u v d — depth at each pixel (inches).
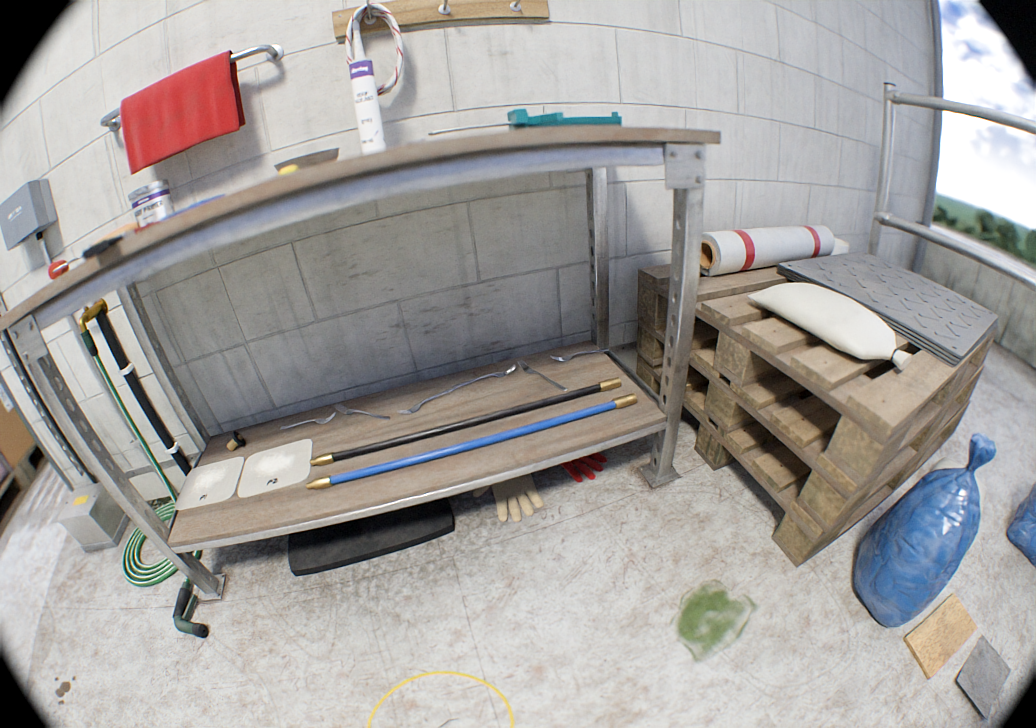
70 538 32.09
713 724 18.98
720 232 38.60
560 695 22.79
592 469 41.62
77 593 25.16
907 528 19.02
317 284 36.05
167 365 31.63
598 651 25.40
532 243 41.06
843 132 44.14
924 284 33.71
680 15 30.82
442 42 27.80
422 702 22.68
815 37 34.47
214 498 29.42
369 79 23.98
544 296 44.72
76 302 14.23
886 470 26.79
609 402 35.60
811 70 37.36
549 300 45.17
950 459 30.24
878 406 19.64
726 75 35.89
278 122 27.00
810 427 26.86
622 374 40.62
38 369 14.30
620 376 40.35
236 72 21.89
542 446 32.87
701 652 23.85
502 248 40.37
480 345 45.41
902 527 19.55
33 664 14.58
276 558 33.74
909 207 58.25
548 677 24.07
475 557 33.77
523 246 40.94
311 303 36.77
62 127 16.49
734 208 46.02
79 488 32.46
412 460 31.76
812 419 27.57
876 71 39.08
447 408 38.56
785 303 28.54
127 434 34.89
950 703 12.28
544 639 26.73
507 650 26.18
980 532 22.92
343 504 28.90
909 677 16.04
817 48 35.51
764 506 34.11
